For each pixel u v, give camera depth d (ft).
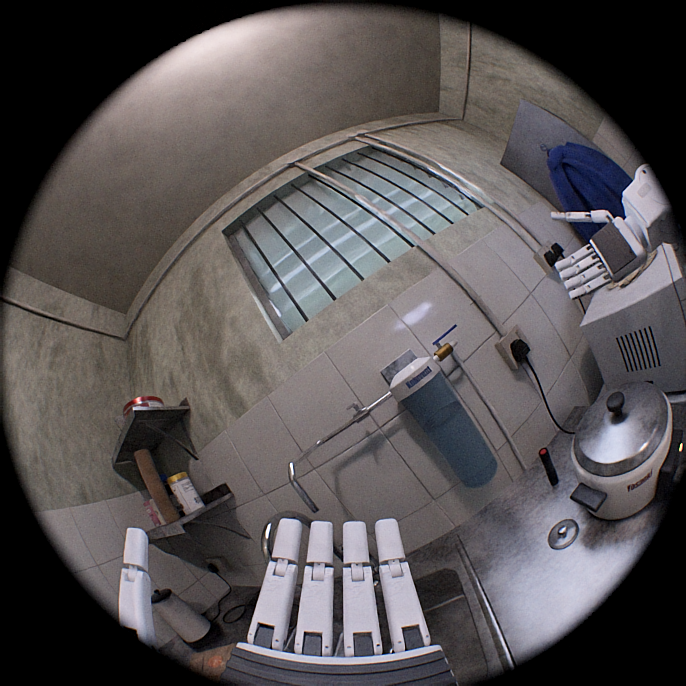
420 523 1.273
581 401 1.121
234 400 1.755
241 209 2.299
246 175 2.495
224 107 0.985
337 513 1.408
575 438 0.598
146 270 2.509
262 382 1.731
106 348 1.921
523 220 1.528
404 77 1.243
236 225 2.374
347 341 1.641
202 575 1.136
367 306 1.680
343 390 1.581
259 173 2.487
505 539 0.710
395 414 1.483
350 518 1.382
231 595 1.057
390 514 1.336
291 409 1.626
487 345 1.437
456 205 1.788
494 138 1.905
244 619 0.598
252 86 0.834
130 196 1.170
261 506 1.517
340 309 1.716
